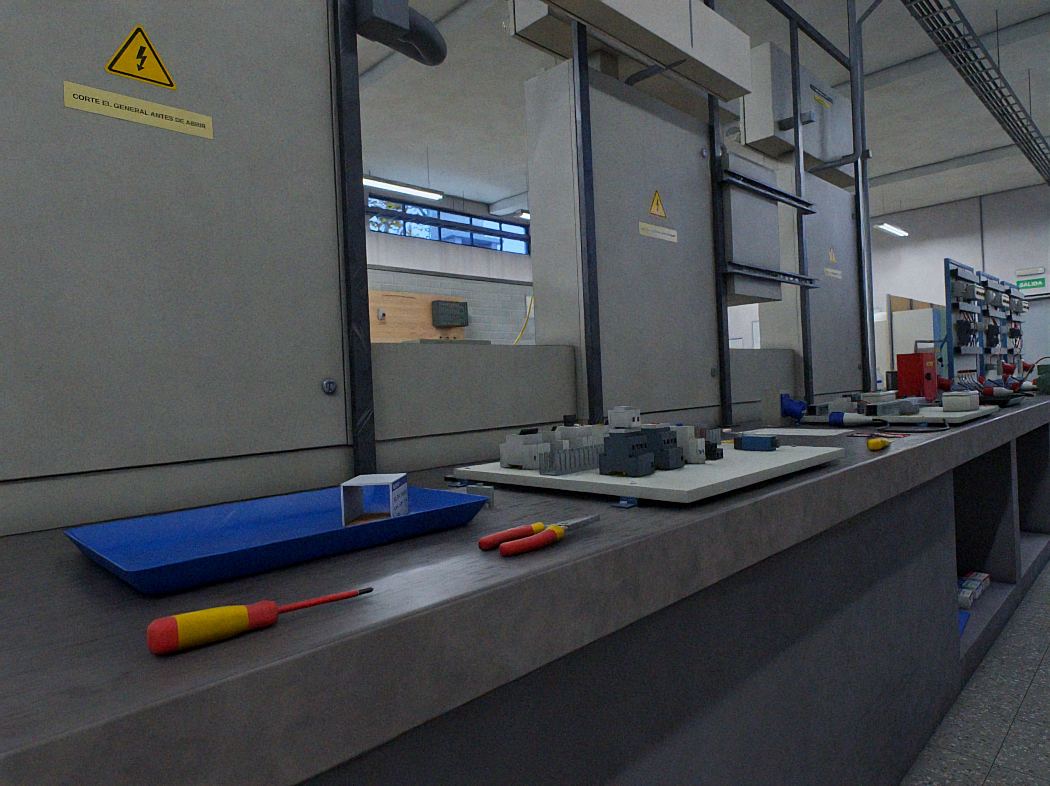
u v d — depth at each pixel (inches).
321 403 51.40
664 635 36.75
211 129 46.13
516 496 43.49
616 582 29.41
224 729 17.42
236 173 47.28
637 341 81.30
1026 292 407.58
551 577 26.45
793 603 48.65
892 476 57.06
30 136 38.85
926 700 71.59
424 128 273.72
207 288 45.65
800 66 128.15
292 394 49.76
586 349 74.14
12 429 37.85
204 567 25.24
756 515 39.04
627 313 80.01
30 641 20.59
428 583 24.85
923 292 447.34
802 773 48.89
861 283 137.03
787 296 117.99
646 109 84.17
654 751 35.76
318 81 52.03
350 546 30.01
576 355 75.21
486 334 249.66
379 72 217.24
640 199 82.65
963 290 151.24
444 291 236.07
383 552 29.96
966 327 153.68
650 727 35.56
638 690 34.90
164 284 43.73
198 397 45.02
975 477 113.28
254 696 18.00
